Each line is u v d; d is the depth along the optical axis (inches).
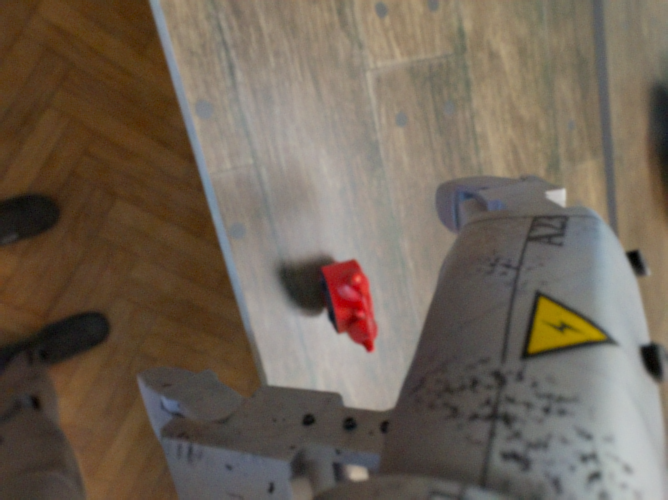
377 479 2.21
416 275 11.98
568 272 3.13
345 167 10.68
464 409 2.65
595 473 2.24
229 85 9.28
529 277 3.19
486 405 2.61
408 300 11.96
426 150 11.68
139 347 37.45
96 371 36.18
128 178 35.69
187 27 8.80
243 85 9.41
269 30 9.52
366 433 3.55
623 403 2.49
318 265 10.65
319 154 10.35
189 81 8.92
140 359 37.59
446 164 12.03
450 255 3.96
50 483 15.36
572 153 14.22
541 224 3.84
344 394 11.38
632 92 15.24
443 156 11.95
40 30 32.09
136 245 36.49
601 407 2.46
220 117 9.27
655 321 17.44
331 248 10.75
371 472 3.37
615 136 15.09
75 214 34.32
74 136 33.73
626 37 14.79
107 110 34.52
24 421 20.35
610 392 2.51
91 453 36.69
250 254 9.87
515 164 13.16
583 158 14.49
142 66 35.26
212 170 9.31
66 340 33.57
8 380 25.83
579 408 2.46
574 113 14.06
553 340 2.74
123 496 38.19
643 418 2.53
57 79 32.87
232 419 4.06
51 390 25.77
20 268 33.12
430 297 12.28
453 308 3.26
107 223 35.37
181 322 38.76
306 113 10.10
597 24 14.07
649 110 15.78
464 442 2.49
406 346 12.10
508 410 2.55
